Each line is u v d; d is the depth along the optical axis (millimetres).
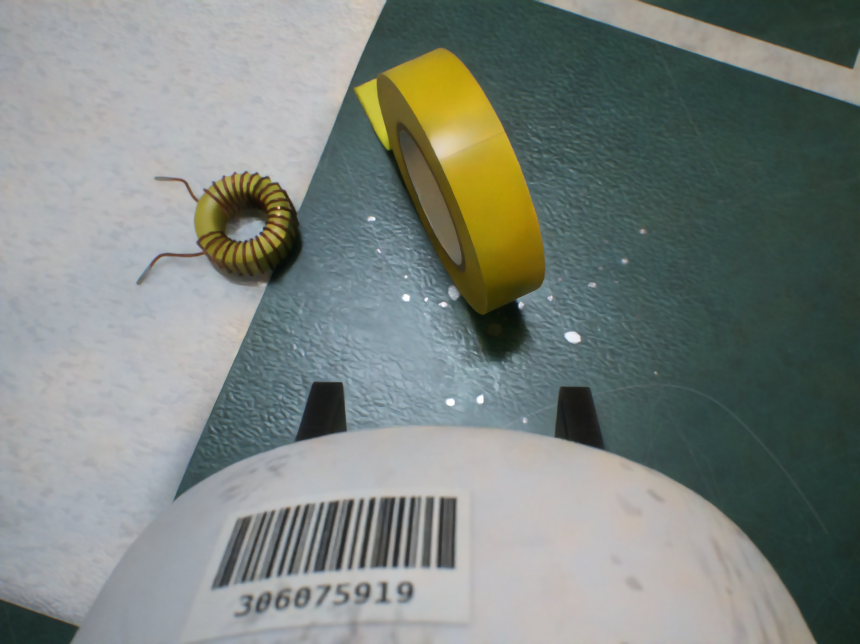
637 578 58
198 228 218
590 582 57
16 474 216
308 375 222
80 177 239
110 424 219
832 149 236
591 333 223
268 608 55
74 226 235
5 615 207
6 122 243
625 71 245
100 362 224
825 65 243
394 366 222
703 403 217
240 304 227
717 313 224
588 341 223
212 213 220
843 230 229
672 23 249
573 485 66
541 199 235
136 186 238
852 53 245
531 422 217
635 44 248
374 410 219
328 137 241
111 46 250
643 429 216
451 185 164
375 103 244
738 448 214
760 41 246
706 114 241
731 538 70
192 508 71
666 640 54
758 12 250
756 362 220
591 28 250
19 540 211
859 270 226
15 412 220
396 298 228
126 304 228
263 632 54
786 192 233
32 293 230
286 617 54
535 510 62
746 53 245
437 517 61
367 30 249
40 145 241
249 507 66
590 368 221
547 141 240
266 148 240
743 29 248
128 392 221
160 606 60
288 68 247
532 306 226
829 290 225
